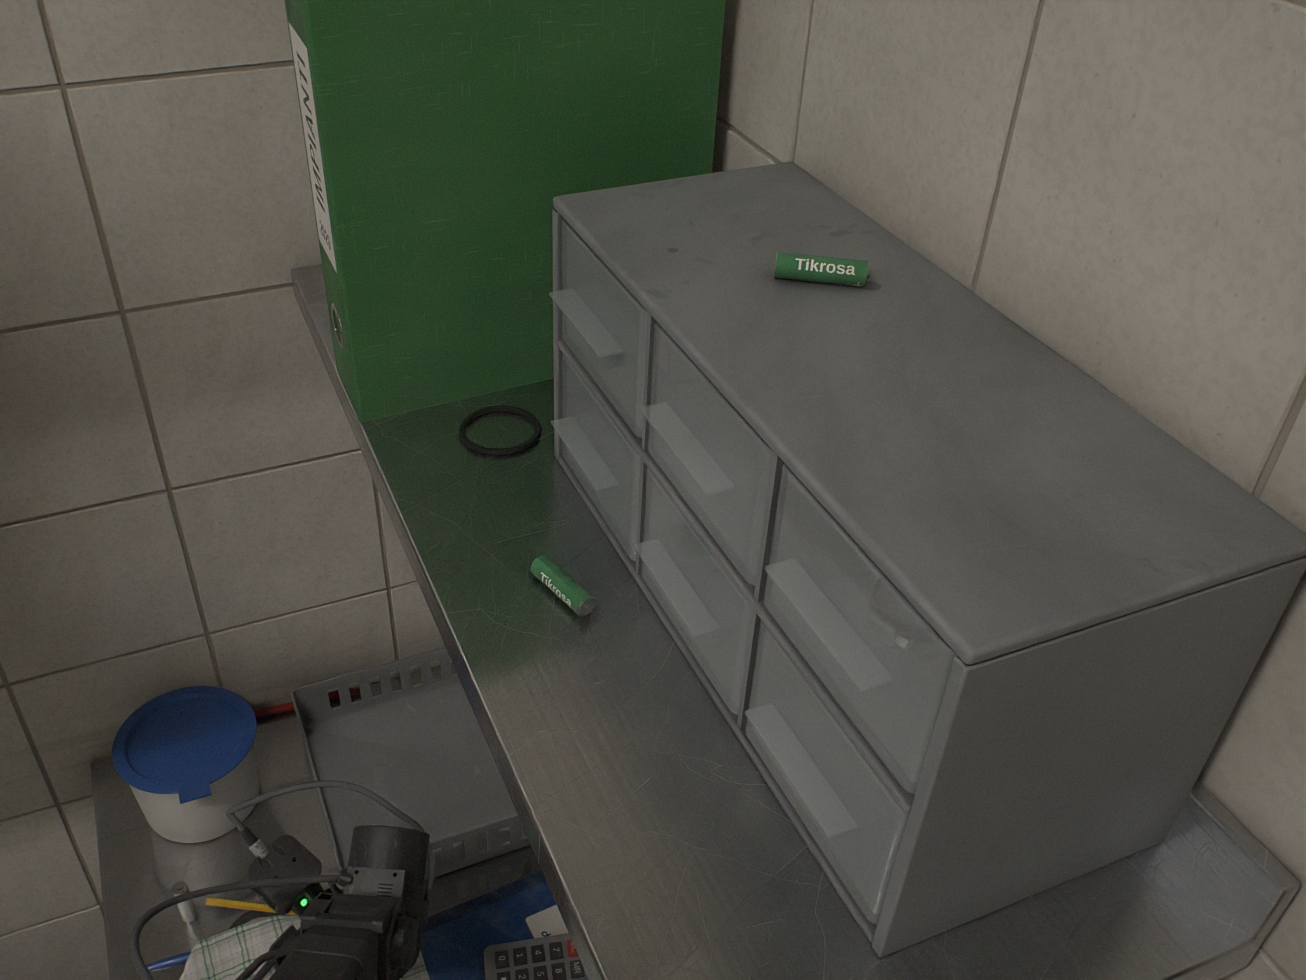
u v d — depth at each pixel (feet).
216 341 3.535
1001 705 1.450
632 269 2.103
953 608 1.414
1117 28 1.706
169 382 3.552
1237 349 1.638
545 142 2.631
